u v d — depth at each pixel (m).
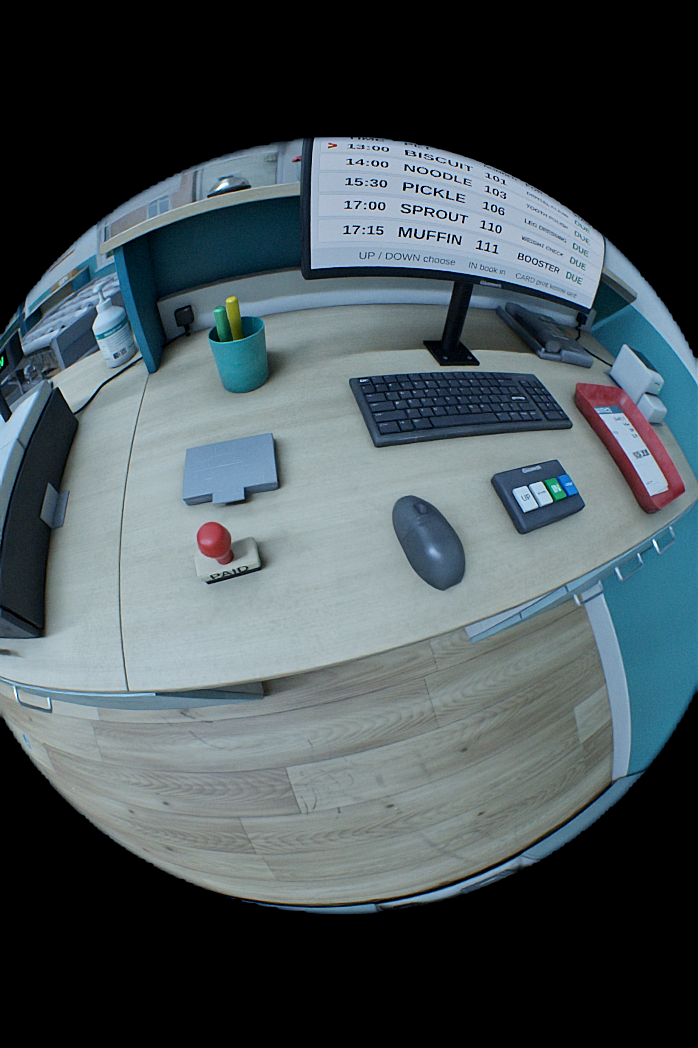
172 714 0.876
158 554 0.337
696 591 0.479
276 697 0.936
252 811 0.731
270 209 0.383
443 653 1.013
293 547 0.347
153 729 0.839
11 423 0.277
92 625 0.292
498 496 0.385
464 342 0.557
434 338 0.554
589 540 0.360
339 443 0.414
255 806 0.742
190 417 0.437
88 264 1.353
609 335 0.649
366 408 0.428
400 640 0.305
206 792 0.748
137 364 0.518
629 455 0.438
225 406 0.447
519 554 0.349
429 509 0.343
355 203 0.227
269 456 0.380
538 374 0.529
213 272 0.482
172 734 0.841
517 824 0.656
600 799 0.520
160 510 0.364
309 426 0.428
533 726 0.870
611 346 0.665
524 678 0.960
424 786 0.793
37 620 0.265
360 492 0.381
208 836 0.644
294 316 0.581
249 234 0.427
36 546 0.298
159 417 0.439
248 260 0.483
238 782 0.783
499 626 0.771
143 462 0.398
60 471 0.380
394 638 0.306
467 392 0.450
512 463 0.412
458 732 0.883
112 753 0.755
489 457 0.414
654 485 0.411
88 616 0.296
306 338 0.536
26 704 0.304
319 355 0.508
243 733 0.871
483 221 0.248
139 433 0.425
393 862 0.624
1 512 0.227
